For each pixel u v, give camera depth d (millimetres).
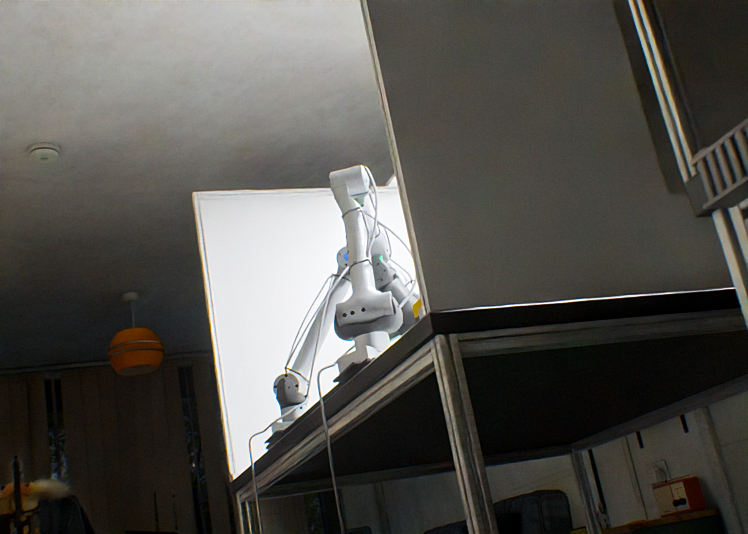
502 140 1542
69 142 3824
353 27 3416
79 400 6688
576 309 1478
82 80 3424
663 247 1568
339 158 4407
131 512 6548
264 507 5710
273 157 4276
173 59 3402
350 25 3400
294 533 6812
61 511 3949
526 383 1906
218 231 2983
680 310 1541
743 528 3532
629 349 1766
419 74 1536
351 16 3349
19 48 3178
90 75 3403
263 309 2938
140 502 6606
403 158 1469
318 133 4136
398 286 2161
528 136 1561
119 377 6846
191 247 5111
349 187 2022
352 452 2376
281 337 2924
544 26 1659
